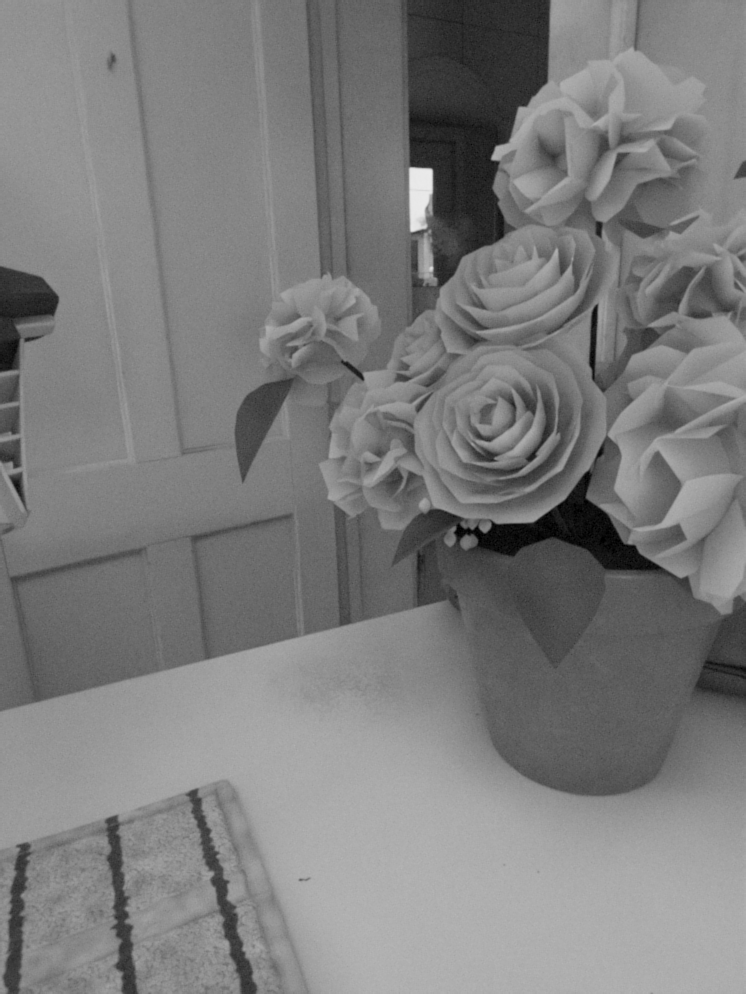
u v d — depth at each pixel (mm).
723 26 523
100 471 1220
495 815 311
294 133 1302
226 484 1375
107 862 287
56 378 1155
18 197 1067
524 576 240
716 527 233
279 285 1351
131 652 1343
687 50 554
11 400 298
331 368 356
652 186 290
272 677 437
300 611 1560
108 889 273
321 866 286
